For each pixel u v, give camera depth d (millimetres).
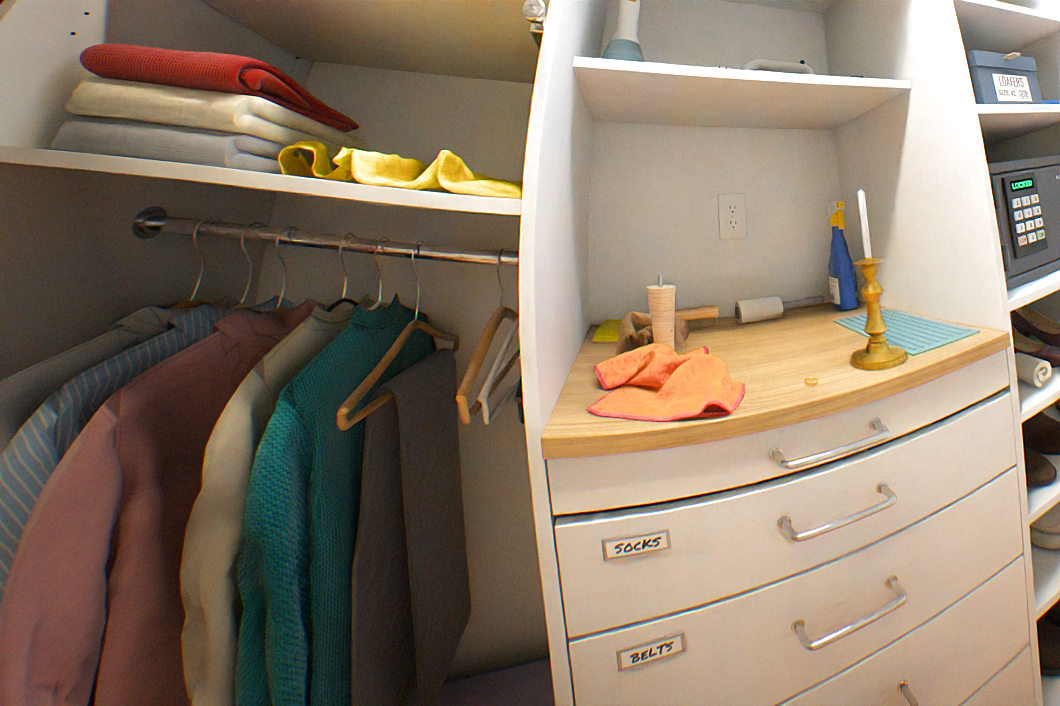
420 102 735
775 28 1261
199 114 244
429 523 289
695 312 772
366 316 360
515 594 396
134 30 241
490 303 655
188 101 238
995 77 823
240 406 176
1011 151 1154
